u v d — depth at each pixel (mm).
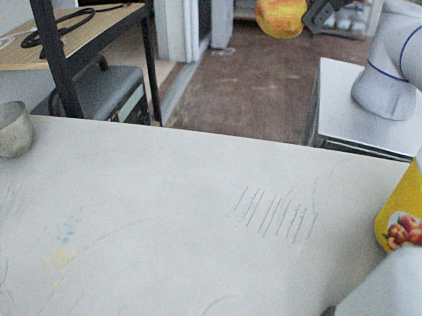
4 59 434
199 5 2087
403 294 110
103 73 717
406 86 615
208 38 2538
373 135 623
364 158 364
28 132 363
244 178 341
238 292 243
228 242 280
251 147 381
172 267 261
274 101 1846
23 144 359
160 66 2247
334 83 800
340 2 296
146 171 351
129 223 297
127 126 418
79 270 256
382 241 264
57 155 375
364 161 360
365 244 271
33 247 272
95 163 363
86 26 524
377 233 273
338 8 308
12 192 326
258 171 349
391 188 325
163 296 241
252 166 355
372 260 258
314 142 663
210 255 270
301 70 2196
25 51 451
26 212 304
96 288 244
